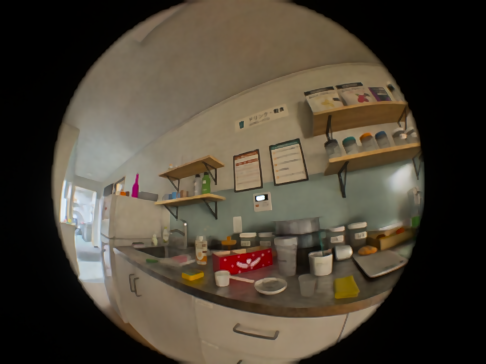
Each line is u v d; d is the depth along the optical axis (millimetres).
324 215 747
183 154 1523
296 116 978
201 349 304
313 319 216
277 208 896
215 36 746
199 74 1091
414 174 456
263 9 505
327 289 281
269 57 949
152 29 514
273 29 683
